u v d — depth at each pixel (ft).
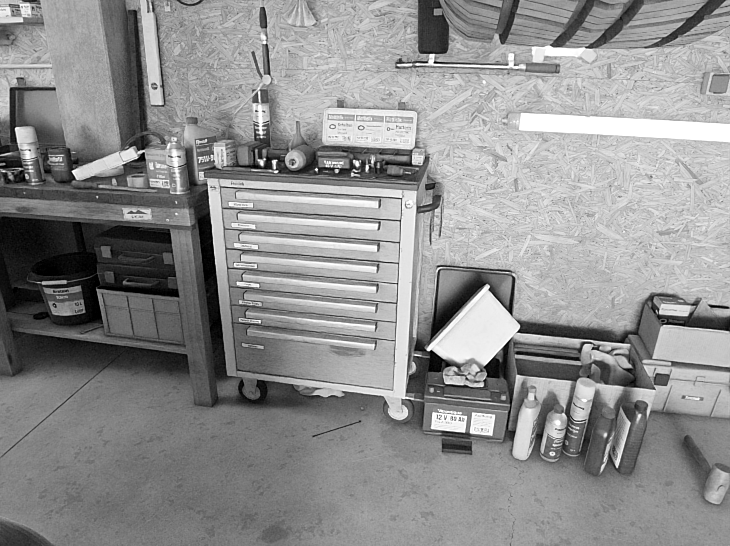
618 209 6.859
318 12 6.625
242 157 5.770
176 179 5.682
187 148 5.973
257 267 5.955
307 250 5.760
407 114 6.415
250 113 7.301
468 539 5.036
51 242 8.810
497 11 0.977
